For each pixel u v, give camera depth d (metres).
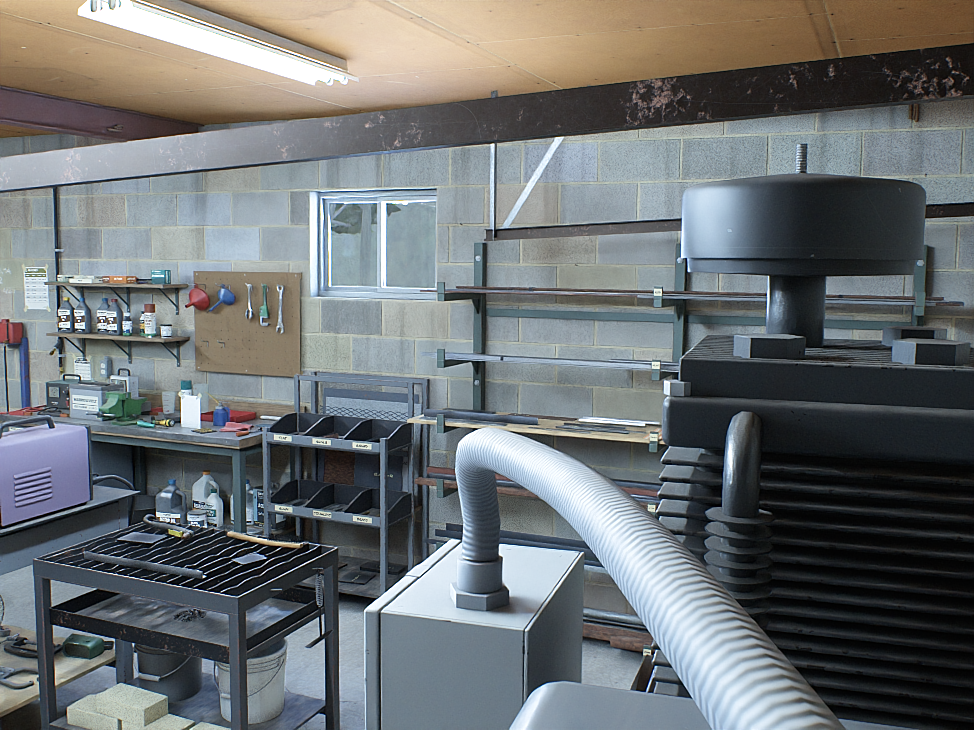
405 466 5.266
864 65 1.051
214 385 5.791
